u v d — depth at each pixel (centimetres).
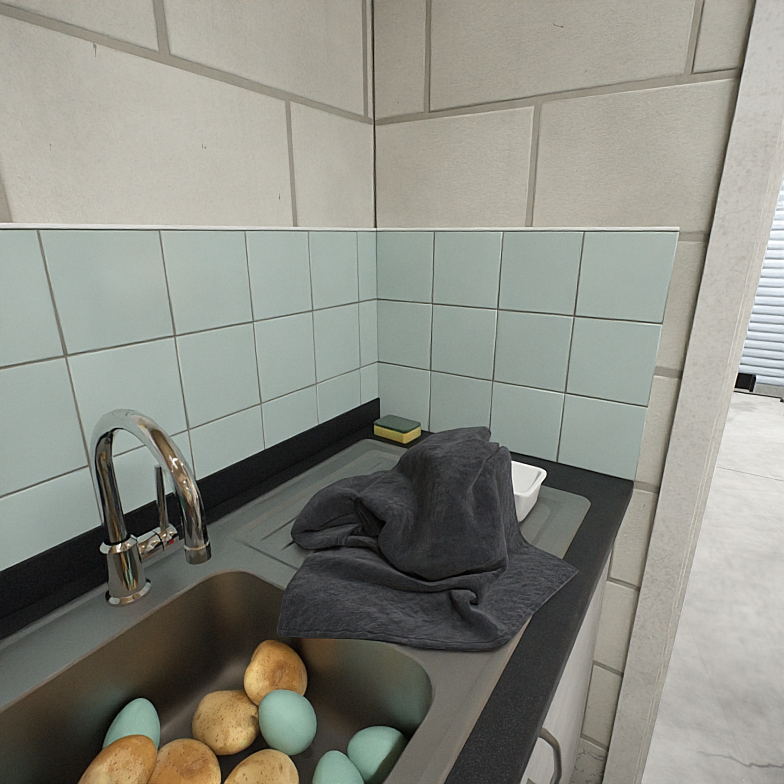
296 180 88.2
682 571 93.2
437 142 97.0
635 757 108.4
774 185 74.8
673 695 152.2
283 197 86.5
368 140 102.8
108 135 61.3
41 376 59.1
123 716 56.7
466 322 103.2
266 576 66.9
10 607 60.2
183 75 67.9
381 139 103.4
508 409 103.3
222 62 72.3
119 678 58.3
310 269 94.4
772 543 226.8
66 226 58.4
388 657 56.7
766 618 182.7
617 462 93.8
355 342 110.1
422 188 101.3
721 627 178.5
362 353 113.1
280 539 76.1
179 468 47.9
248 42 75.3
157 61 64.8
